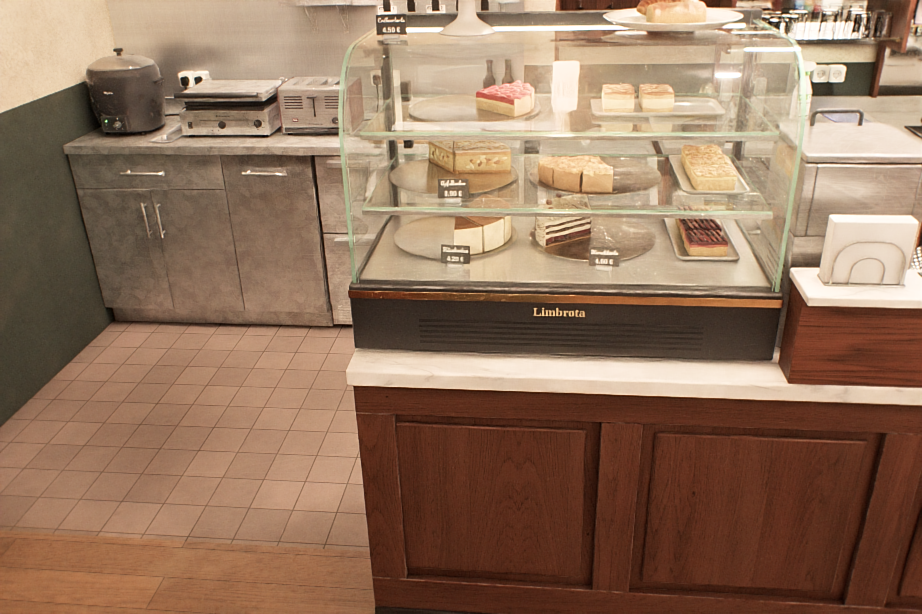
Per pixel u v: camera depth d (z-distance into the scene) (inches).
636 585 79.35
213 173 139.61
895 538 72.65
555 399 69.99
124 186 142.49
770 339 66.36
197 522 104.88
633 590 79.10
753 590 78.05
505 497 75.68
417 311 68.70
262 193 140.28
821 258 65.52
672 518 74.69
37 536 103.30
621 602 79.49
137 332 153.20
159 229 143.66
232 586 94.74
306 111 139.08
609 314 66.91
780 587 76.93
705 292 65.28
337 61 152.23
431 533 78.59
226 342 148.69
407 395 71.44
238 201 141.43
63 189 140.43
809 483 71.40
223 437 121.74
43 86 134.26
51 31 136.05
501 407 70.95
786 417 68.34
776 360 68.42
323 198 140.33
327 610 91.11
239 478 112.81
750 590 78.09
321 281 146.64
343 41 150.49
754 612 78.23
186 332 152.67
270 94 141.50
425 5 136.47
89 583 95.77
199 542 101.53
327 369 138.97
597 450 72.82
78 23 143.69
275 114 142.66
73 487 112.00
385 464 75.10
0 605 93.07
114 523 105.13
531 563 78.92
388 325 69.61
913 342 62.26
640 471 73.33
